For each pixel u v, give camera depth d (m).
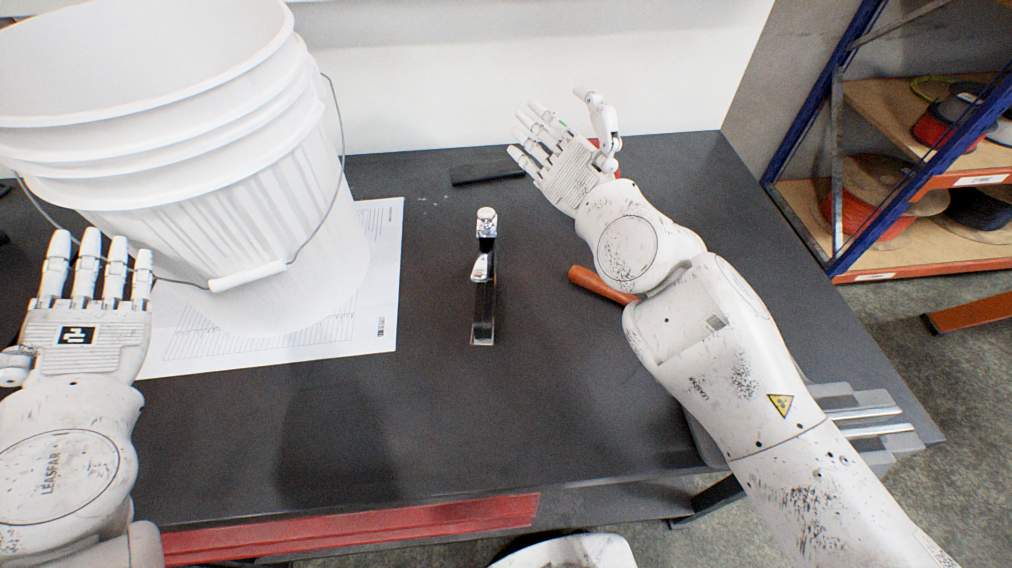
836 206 1.584
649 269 0.346
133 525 0.267
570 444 0.506
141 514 0.466
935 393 1.470
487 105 0.825
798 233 1.965
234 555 0.733
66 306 0.357
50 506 0.239
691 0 0.711
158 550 0.257
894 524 0.254
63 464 0.255
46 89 0.457
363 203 0.784
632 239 0.360
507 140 0.892
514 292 0.651
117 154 0.344
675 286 0.349
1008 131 1.313
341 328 0.613
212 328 0.616
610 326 0.609
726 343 0.307
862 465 0.276
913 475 1.306
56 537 0.236
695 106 0.871
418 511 0.665
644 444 0.505
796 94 1.654
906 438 0.383
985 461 1.328
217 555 0.733
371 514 0.663
